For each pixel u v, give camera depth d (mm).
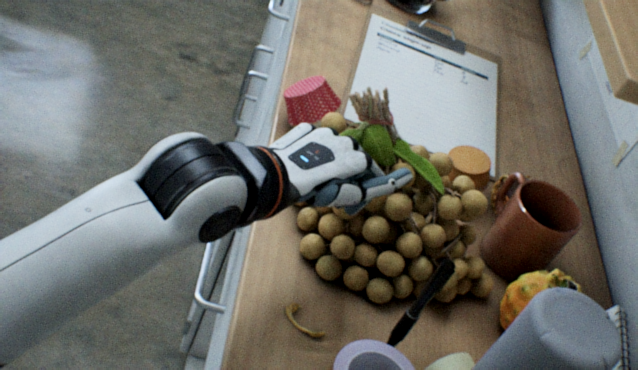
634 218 944
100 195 527
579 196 1060
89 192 532
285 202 617
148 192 543
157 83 2324
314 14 1161
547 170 1078
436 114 1076
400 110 1054
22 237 504
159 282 1829
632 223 945
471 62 1207
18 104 2077
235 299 771
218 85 2413
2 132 1990
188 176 531
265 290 769
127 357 1667
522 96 1195
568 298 554
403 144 789
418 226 808
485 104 1136
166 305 1791
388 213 787
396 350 707
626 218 961
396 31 1197
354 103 751
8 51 2207
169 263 1877
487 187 1005
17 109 2063
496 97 1159
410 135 1022
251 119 1567
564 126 1174
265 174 584
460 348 800
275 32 1680
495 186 977
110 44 2378
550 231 830
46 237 501
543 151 1108
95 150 2053
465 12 1327
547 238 837
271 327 741
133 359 1668
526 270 876
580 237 997
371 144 766
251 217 585
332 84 1051
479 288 843
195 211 528
